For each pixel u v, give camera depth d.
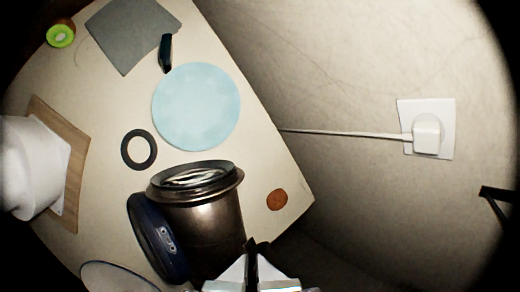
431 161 0.137
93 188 0.154
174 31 0.183
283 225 0.298
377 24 0.110
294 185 0.299
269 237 0.287
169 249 0.118
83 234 0.137
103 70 0.149
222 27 0.334
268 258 1.118
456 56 0.053
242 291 0.069
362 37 0.138
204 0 0.294
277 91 0.356
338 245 0.687
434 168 0.135
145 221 0.117
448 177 0.114
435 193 0.143
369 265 0.509
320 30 0.176
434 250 0.158
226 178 0.146
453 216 0.111
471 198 0.076
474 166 0.070
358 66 0.171
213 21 0.340
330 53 0.193
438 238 0.146
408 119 0.142
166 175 0.179
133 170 0.186
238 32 0.308
